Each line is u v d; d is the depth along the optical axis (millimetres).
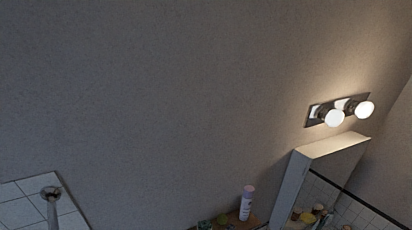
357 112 1104
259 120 916
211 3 571
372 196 1688
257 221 1200
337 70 947
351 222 1918
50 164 636
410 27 992
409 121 1335
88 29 492
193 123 775
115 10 493
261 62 749
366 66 1020
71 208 752
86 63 528
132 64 574
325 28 783
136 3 502
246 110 850
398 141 1419
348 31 841
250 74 758
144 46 561
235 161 1009
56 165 645
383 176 1570
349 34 852
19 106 520
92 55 524
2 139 545
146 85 623
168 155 811
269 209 1483
